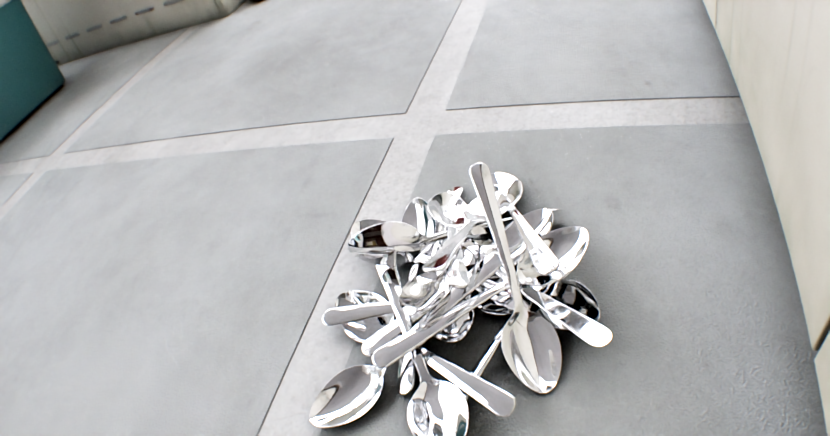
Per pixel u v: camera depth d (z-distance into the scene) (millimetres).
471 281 379
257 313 459
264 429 372
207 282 506
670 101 530
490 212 394
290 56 878
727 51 404
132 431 395
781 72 266
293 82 793
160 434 387
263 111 748
